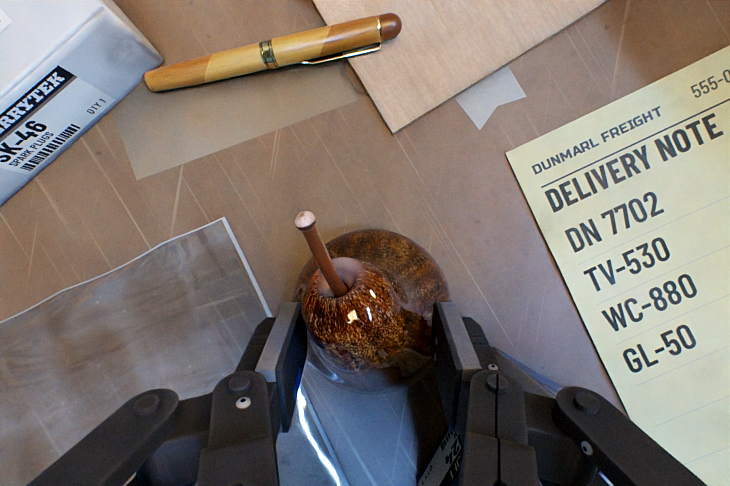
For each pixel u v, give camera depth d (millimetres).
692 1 201
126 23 185
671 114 200
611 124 201
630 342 202
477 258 206
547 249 205
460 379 98
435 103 200
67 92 184
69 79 180
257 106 208
